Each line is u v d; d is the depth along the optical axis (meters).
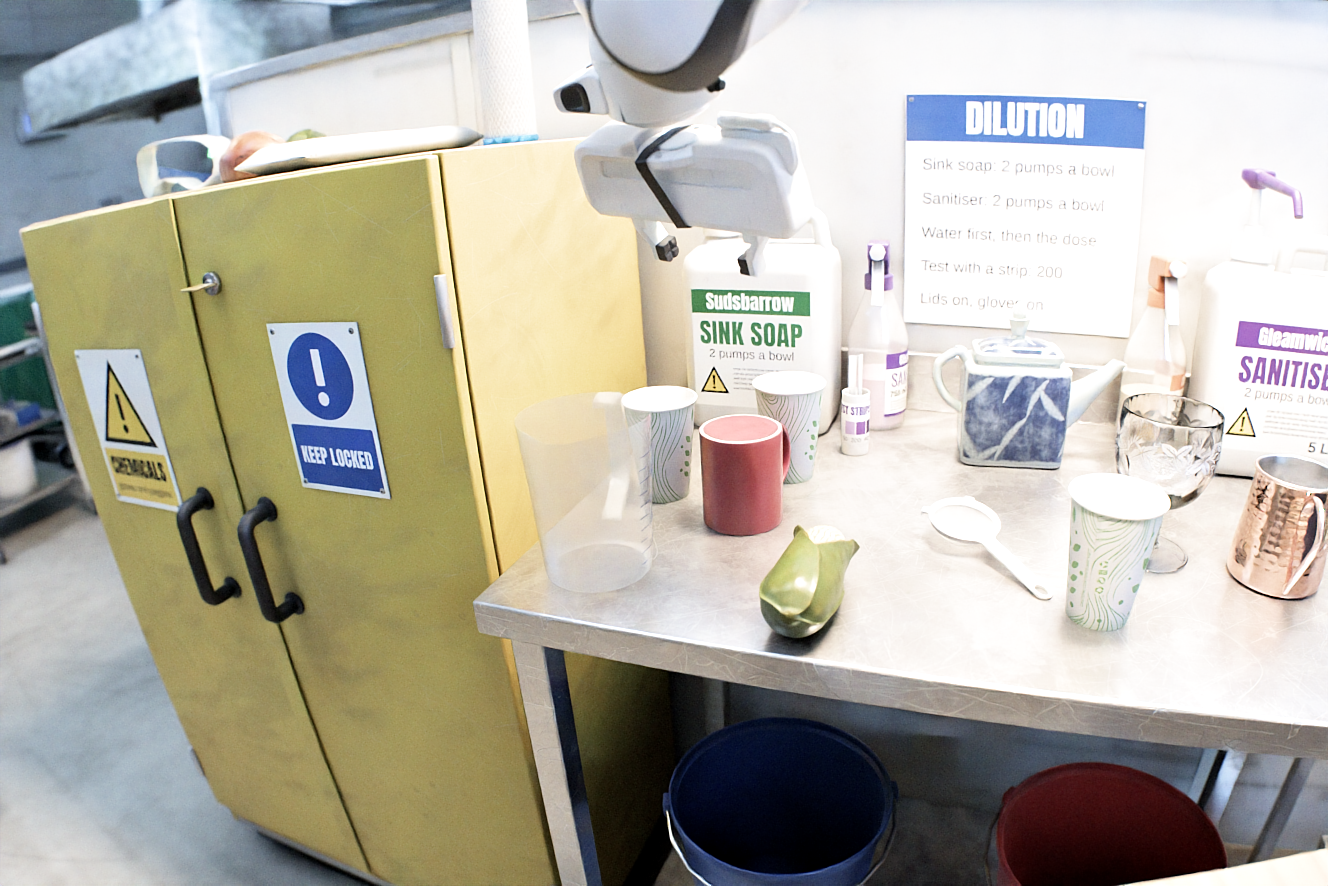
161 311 0.912
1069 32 0.850
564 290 0.958
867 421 0.952
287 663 1.090
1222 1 0.765
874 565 0.731
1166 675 0.547
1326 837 1.007
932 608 0.660
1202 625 0.597
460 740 1.016
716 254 0.981
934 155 0.968
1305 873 0.356
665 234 0.684
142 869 1.411
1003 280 1.000
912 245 1.026
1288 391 0.780
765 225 0.577
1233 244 0.794
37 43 5.962
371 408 0.837
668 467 0.857
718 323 1.004
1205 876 0.370
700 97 0.532
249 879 1.408
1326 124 0.772
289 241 0.793
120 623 2.295
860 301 1.086
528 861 1.079
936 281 1.033
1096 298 0.963
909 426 1.046
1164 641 0.585
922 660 0.597
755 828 1.191
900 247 1.036
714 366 1.030
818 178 1.038
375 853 1.242
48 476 3.076
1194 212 0.878
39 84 4.873
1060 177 0.922
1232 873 0.367
